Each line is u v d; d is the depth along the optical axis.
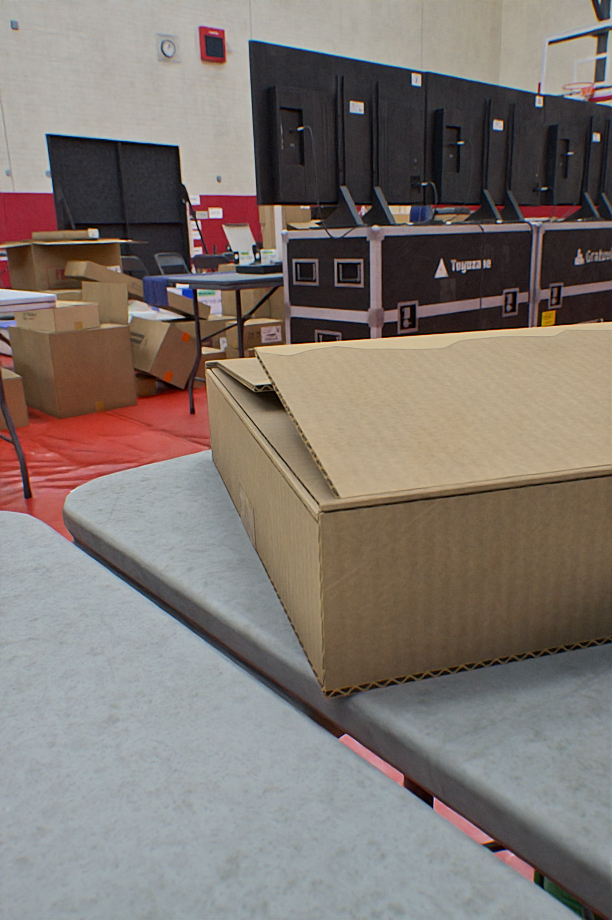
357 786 0.231
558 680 0.281
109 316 4.211
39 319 3.886
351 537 0.258
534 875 0.950
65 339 3.826
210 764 0.242
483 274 3.240
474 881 0.196
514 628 0.289
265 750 0.248
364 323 2.889
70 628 0.331
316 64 2.786
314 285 3.055
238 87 17.004
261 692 0.280
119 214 11.535
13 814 0.224
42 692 0.285
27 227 14.485
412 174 3.197
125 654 0.309
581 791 0.226
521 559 0.280
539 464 0.281
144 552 0.410
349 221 2.915
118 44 14.975
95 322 3.961
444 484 0.266
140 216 11.844
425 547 0.267
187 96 16.212
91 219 11.169
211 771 0.239
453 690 0.277
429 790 0.252
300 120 2.753
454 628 0.281
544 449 0.292
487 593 0.280
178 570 0.386
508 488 0.271
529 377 0.361
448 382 0.353
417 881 0.196
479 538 0.272
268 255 5.114
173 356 4.371
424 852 0.205
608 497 0.283
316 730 0.258
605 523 0.286
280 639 0.317
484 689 0.277
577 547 0.286
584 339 0.414
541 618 0.291
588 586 0.293
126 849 0.210
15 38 13.691
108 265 4.981
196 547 0.414
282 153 2.728
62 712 0.272
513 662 0.294
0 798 0.231
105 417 3.911
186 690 0.283
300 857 0.205
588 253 3.807
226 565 0.390
